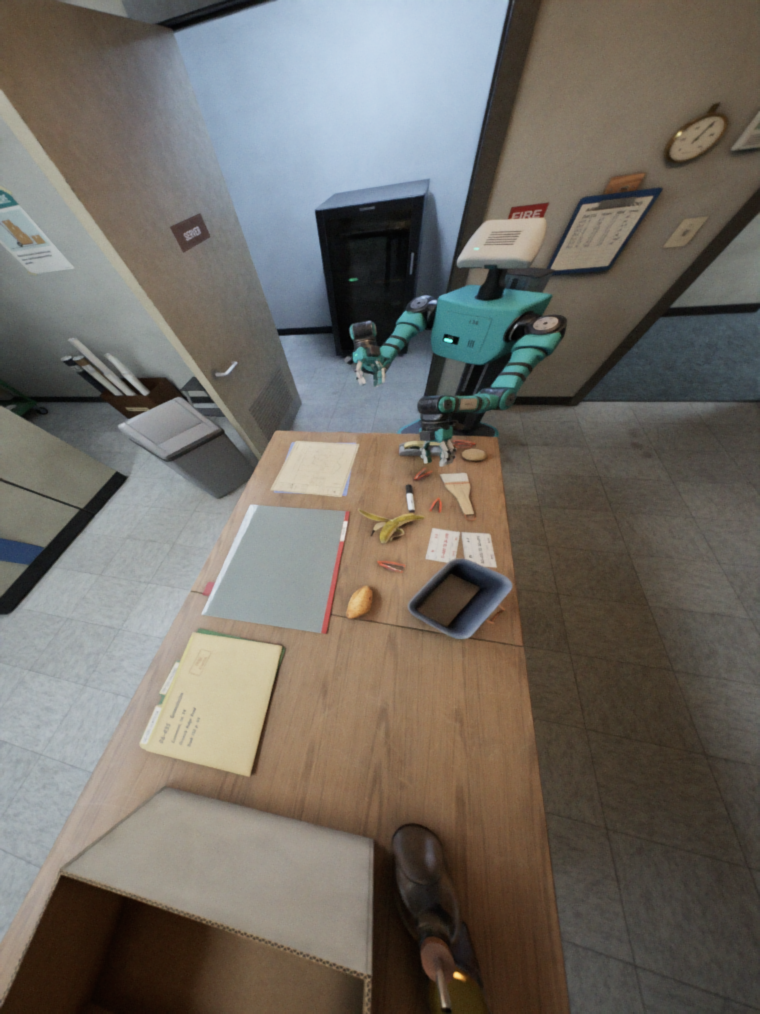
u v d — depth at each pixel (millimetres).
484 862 521
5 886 1049
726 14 814
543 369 1950
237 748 657
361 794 594
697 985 775
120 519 2071
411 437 1216
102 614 1644
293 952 360
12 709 1403
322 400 2647
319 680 725
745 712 1077
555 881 904
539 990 442
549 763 1062
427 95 1815
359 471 1137
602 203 1162
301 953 359
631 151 1058
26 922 547
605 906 866
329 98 1883
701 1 803
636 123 1001
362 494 1065
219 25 1701
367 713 673
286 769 632
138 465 2416
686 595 1332
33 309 2135
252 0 922
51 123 706
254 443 1902
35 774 1237
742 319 2580
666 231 1239
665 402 2085
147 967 497
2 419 1557
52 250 1712
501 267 901
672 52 876
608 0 820
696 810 953
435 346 1267
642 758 1040
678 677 1161
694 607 1299
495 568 839
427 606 796
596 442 1943
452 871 520
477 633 744
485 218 1289
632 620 1300
